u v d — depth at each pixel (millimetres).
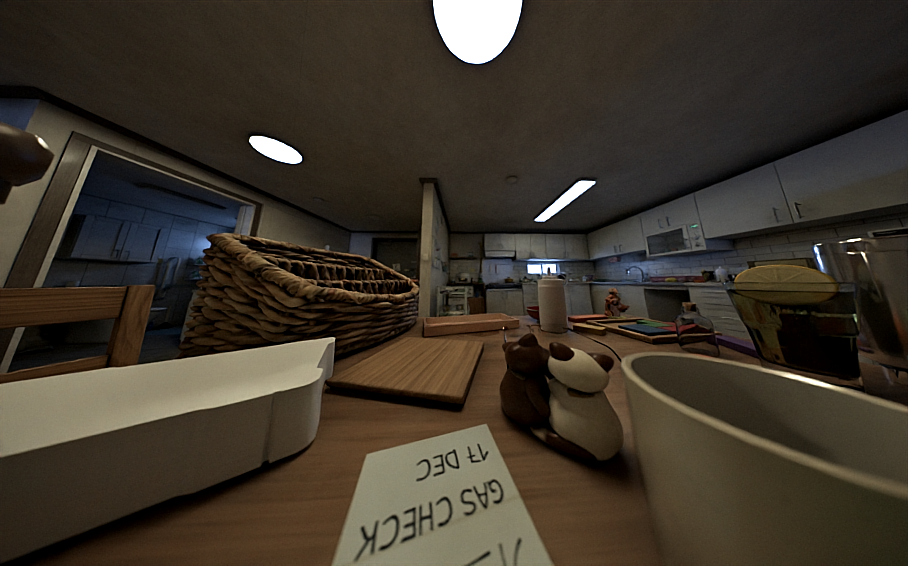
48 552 74
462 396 158
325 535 79
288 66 871
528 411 132
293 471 106
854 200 1127
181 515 86
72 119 1065
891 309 187
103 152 1162
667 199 2325
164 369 145
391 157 1512
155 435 91
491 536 78
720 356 261
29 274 956
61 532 76
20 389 119
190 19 714
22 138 105
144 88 966
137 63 856
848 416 67
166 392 115
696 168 1684
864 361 995
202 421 98
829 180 1204
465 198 2265
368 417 147
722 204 1703
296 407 118
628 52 825
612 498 92
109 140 1176
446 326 374
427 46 800
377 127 1218
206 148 1399
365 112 1110
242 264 247
